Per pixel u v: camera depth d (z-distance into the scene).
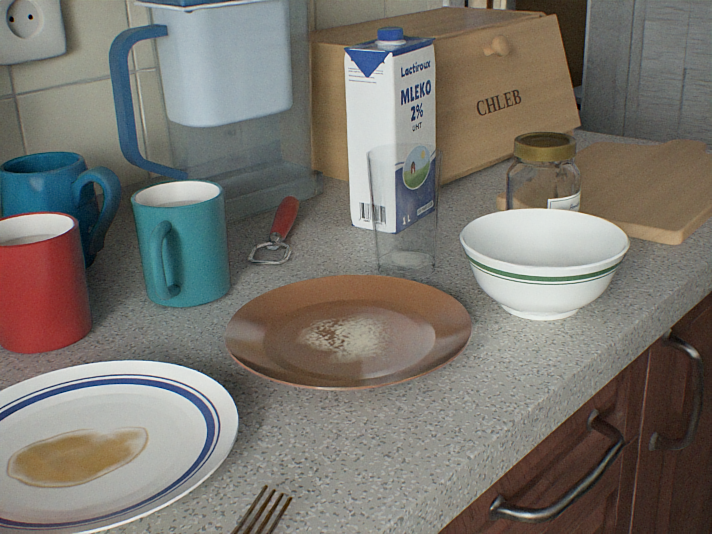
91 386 0.632
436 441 0.574
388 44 0.882
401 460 0.556
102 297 0.805
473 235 0.768
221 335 0.725
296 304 0.749
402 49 0.863
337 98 1.068
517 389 0.629
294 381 0.620
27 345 0.701
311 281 0.775
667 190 0.974
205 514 0.514
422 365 0.640
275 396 0.633
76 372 0.641
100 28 0.972
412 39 0.912
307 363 0.661
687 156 1.092
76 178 0.818
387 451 0.565
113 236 0.952
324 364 0.659
